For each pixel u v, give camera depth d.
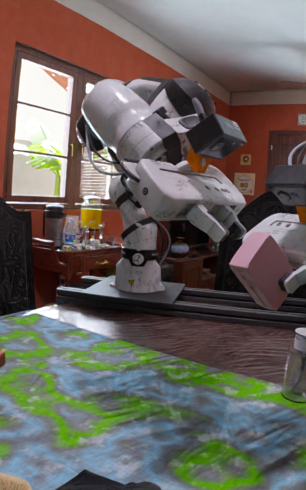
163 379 0.742
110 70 3.094
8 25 2.194
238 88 5.083
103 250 2.625
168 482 0.442
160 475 0.455
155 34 3.495
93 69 2.922
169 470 0.467
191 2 2.795
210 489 0.431
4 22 2.164
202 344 0.951
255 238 0.435
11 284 1.344
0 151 2.317
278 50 3.591
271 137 5.009
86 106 0.561
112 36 3.049
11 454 0.466
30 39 2.361
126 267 1.268
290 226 0.514
